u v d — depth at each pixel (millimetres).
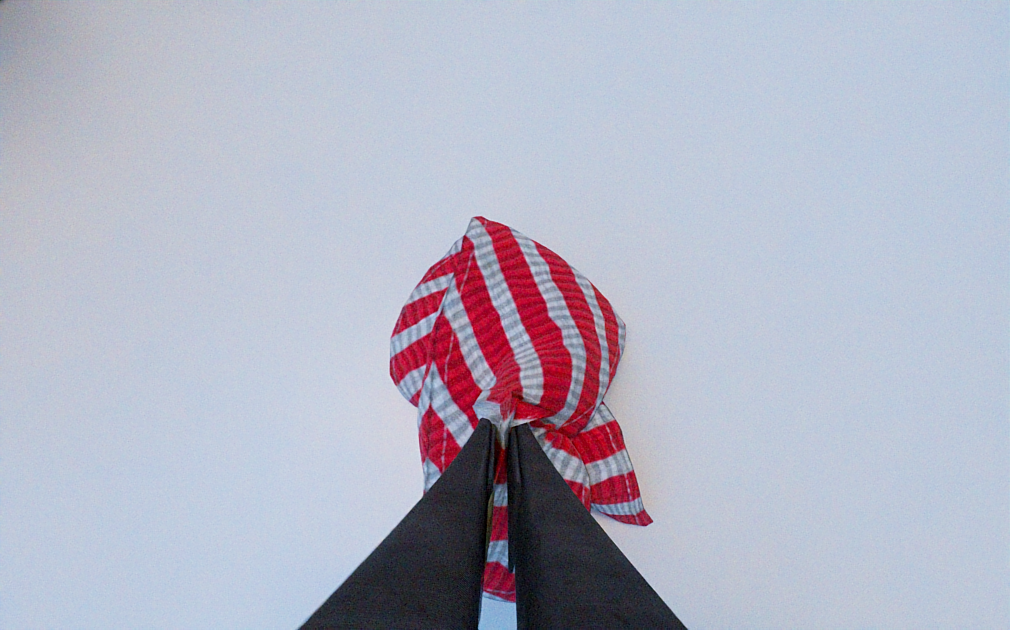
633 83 236
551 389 141
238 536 168
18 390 180
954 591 171
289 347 189
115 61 229
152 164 212
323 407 183
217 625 159
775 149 227
